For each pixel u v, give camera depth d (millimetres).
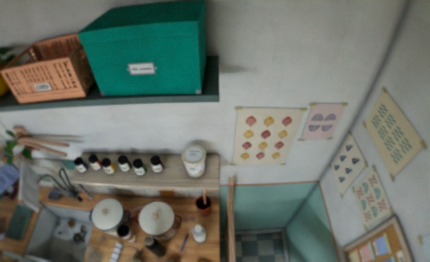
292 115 940
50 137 1053
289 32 669
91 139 1062
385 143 733
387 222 661
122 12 534
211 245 1258
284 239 2002
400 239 576
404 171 621
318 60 740
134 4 595
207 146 1097
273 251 1996
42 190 1476
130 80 555
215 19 644
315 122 971
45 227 1396
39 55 660
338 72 773
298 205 1661
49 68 509
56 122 967
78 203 1424
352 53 708
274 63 759
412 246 529
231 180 1194
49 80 537
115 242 1245
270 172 1278
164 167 1078
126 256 1186
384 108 736
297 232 1702
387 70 703
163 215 1213
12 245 1123
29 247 1179
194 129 1008
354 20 614
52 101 588
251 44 707
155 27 446
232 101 889
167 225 1176
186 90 577
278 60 749
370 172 825
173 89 575
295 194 1509
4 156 1206
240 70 783
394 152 678
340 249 1006
